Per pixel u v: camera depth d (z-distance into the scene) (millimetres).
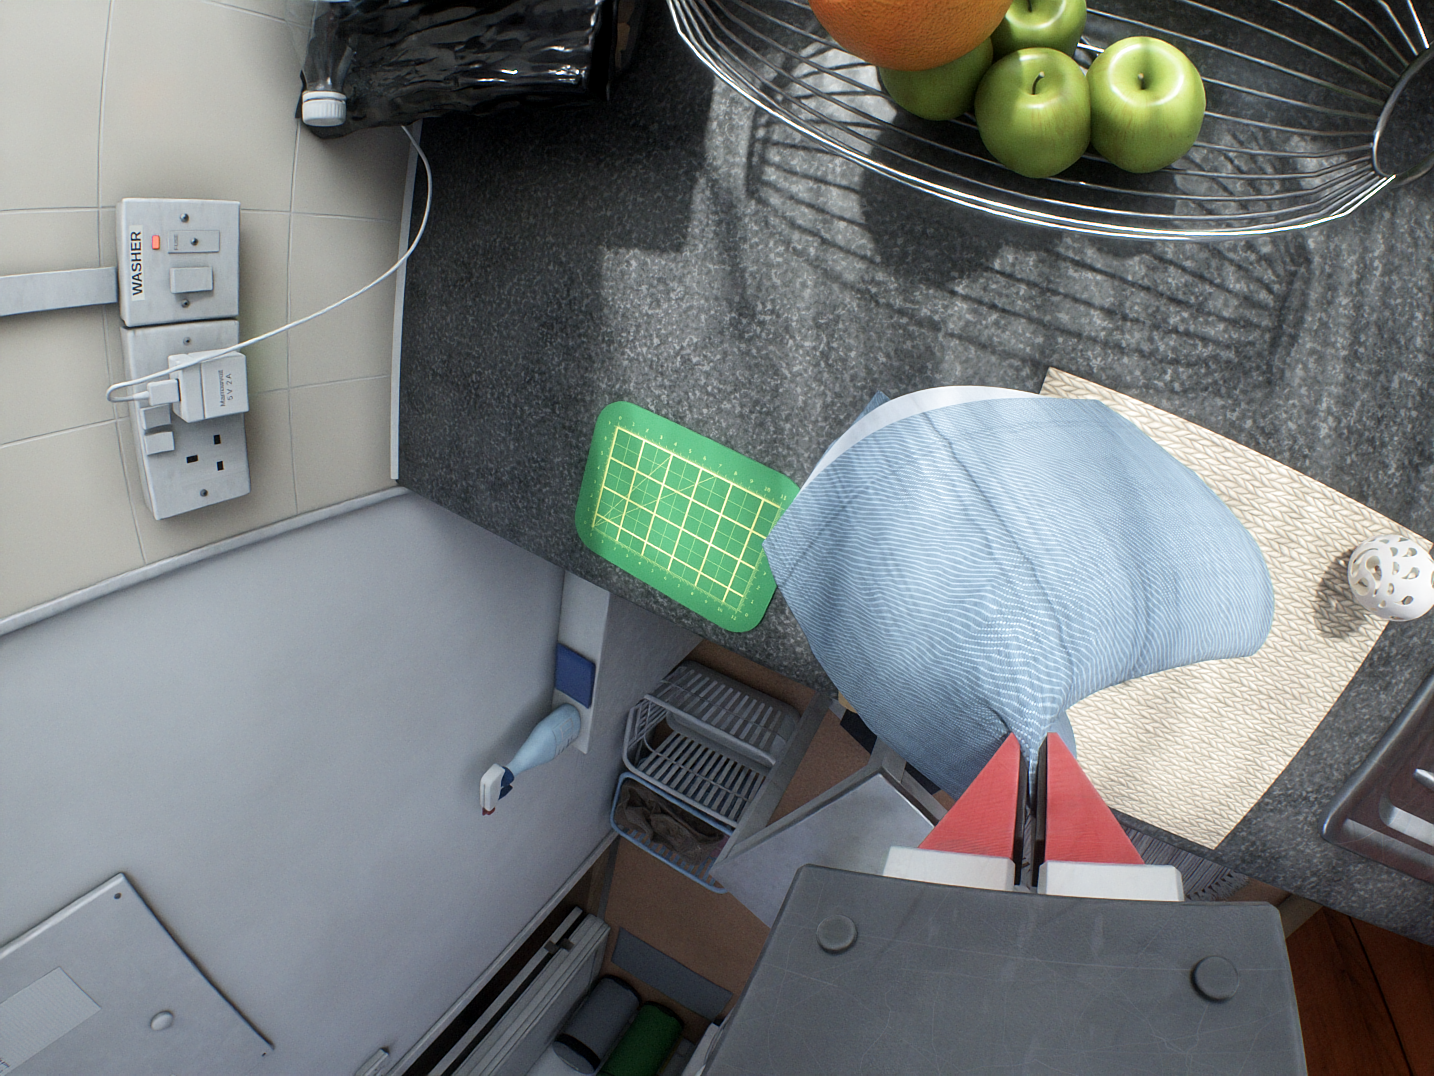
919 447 197
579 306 415
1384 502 208
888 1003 64
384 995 907
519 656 967
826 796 739
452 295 470
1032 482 174
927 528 177
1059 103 189
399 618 679
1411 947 554
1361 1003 597
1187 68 155
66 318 254
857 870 716
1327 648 241
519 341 451
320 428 482
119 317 287
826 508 218
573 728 1084
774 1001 69
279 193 354
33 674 297
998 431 196
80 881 350
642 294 388
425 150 435
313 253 405
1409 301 173
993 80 202
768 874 797
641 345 402
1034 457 184
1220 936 52
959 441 194
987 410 206
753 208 333
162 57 230
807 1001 68
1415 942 551
